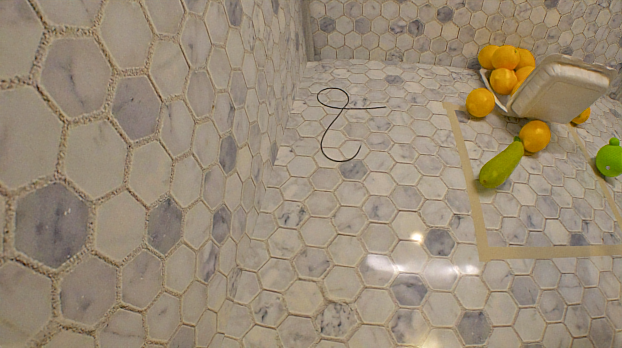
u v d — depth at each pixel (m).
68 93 0.109
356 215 0.414
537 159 0.430
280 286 0.356
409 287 0.331
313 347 0.299
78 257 0.120
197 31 0.220
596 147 0.422
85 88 0.120
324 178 0.467
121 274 0.154
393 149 0.491
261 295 0.351
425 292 0.323
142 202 0.177
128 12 0.138
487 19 0.525
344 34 0.667
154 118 0.183
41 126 0.096
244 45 0.324
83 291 0.121
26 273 0.087
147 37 0.161
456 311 0.298
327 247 0.386
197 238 0.255
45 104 0.096
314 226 0.411
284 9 0.475
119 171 0.153
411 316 0.306
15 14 0.070
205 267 0.272
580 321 0.238
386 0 0.565
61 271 0.108
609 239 0.295
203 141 0.257
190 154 0.236
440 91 0.593
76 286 0.117
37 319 0.089
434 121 0.528
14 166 0.083
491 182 0.375
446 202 0.405
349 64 0.706
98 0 0.113
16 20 0.072
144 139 0.175
